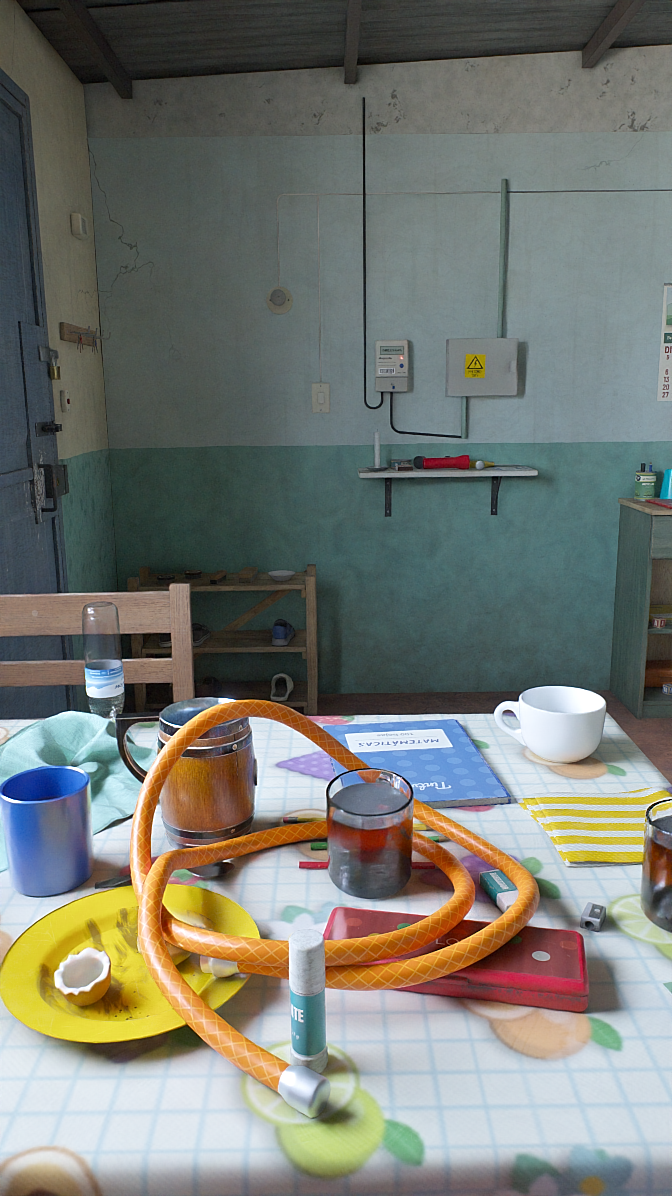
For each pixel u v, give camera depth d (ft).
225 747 2.820
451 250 10.865
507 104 10.501
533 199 10.735
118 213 10.744
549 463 11.438
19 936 2.359
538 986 2.134
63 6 7.988
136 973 2.281
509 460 11.423
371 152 10.610
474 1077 1.937
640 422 11.335
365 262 10.853
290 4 8.754
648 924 2.486
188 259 10.867
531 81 10.448
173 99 10.468
